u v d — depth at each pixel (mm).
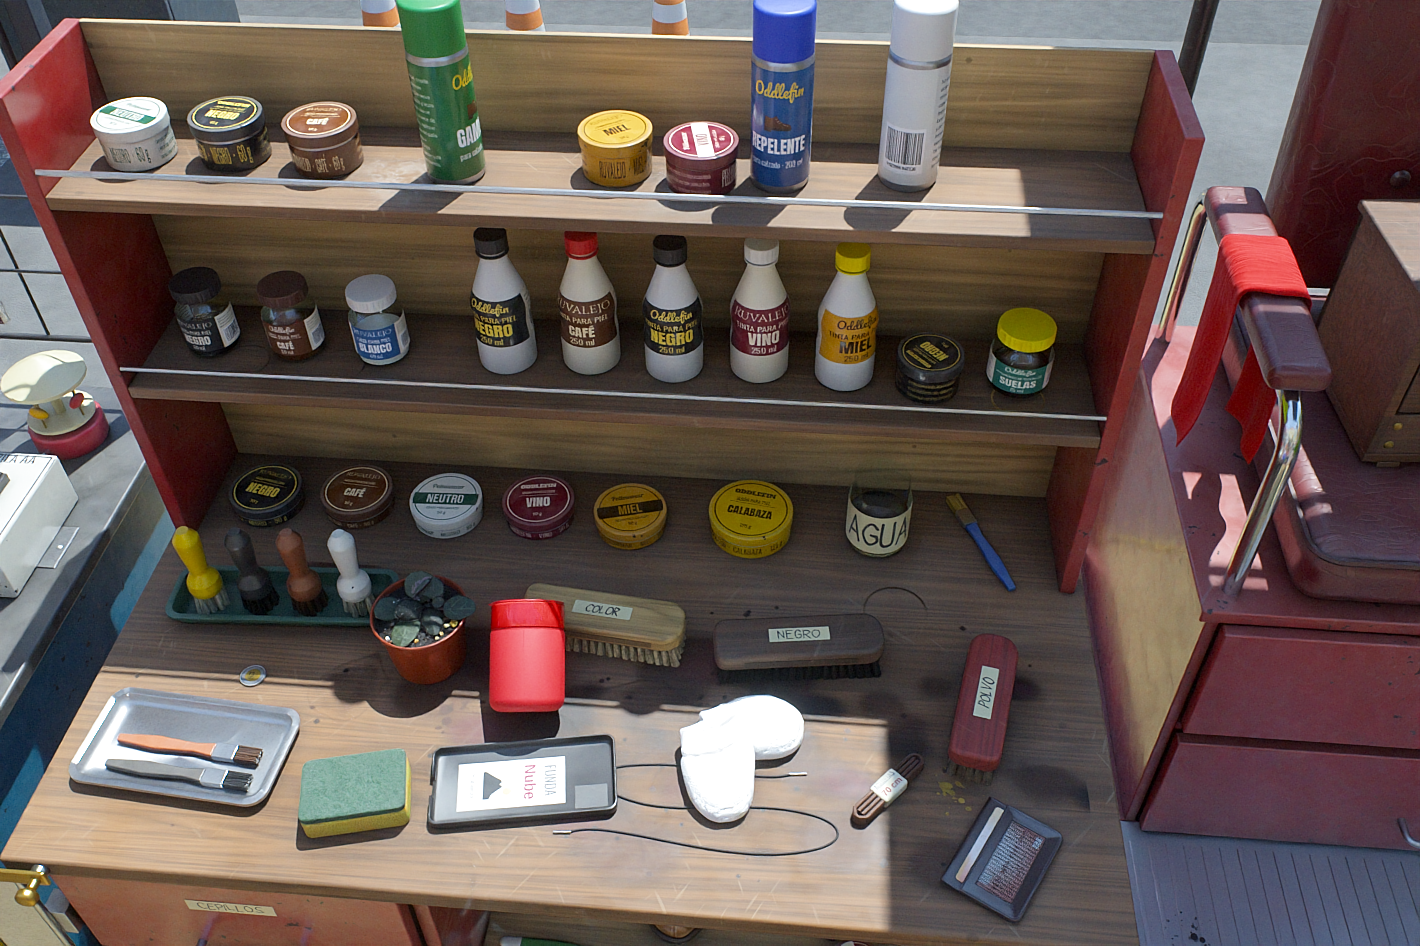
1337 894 1547
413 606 1243
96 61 1179
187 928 1225
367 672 1289
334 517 1423
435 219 1093
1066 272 1240
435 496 1431
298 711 1256
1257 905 1538
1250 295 1263
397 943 1205
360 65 1156
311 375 1239
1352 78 1351
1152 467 1583
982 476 1440
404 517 1446
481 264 1203
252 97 1190
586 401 1243
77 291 1187
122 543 1477
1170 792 1540
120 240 1242
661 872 1126
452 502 1423
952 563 1384
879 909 1098
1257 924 1519
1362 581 1288
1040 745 1215
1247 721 1429
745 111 1152
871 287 1274
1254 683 1381
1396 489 1332
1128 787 1613
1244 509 1432
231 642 1319
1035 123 1134
